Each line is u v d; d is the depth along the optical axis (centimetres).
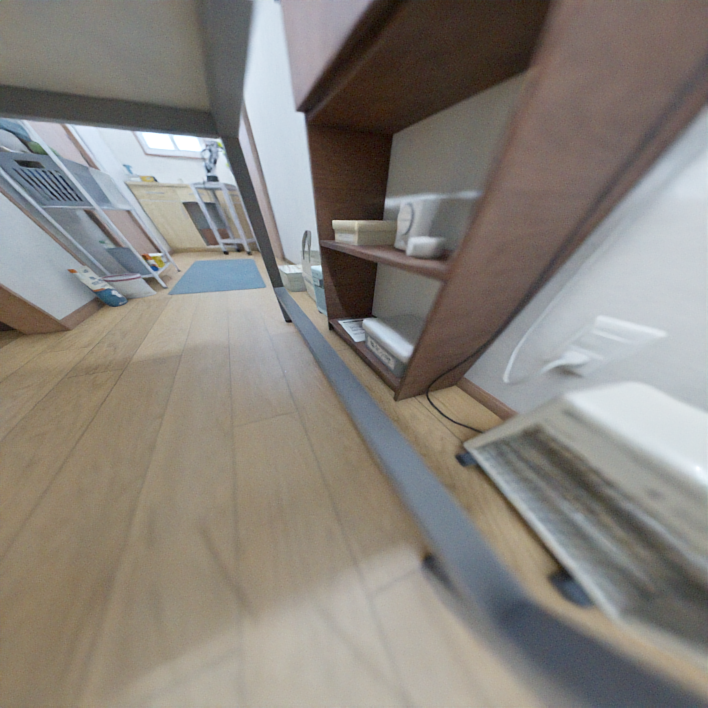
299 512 34.1
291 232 159.8
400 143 44.9
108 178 123.5
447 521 18.6
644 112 16.4
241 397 55.7
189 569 28.5
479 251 22.5
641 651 23.4
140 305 112.2
